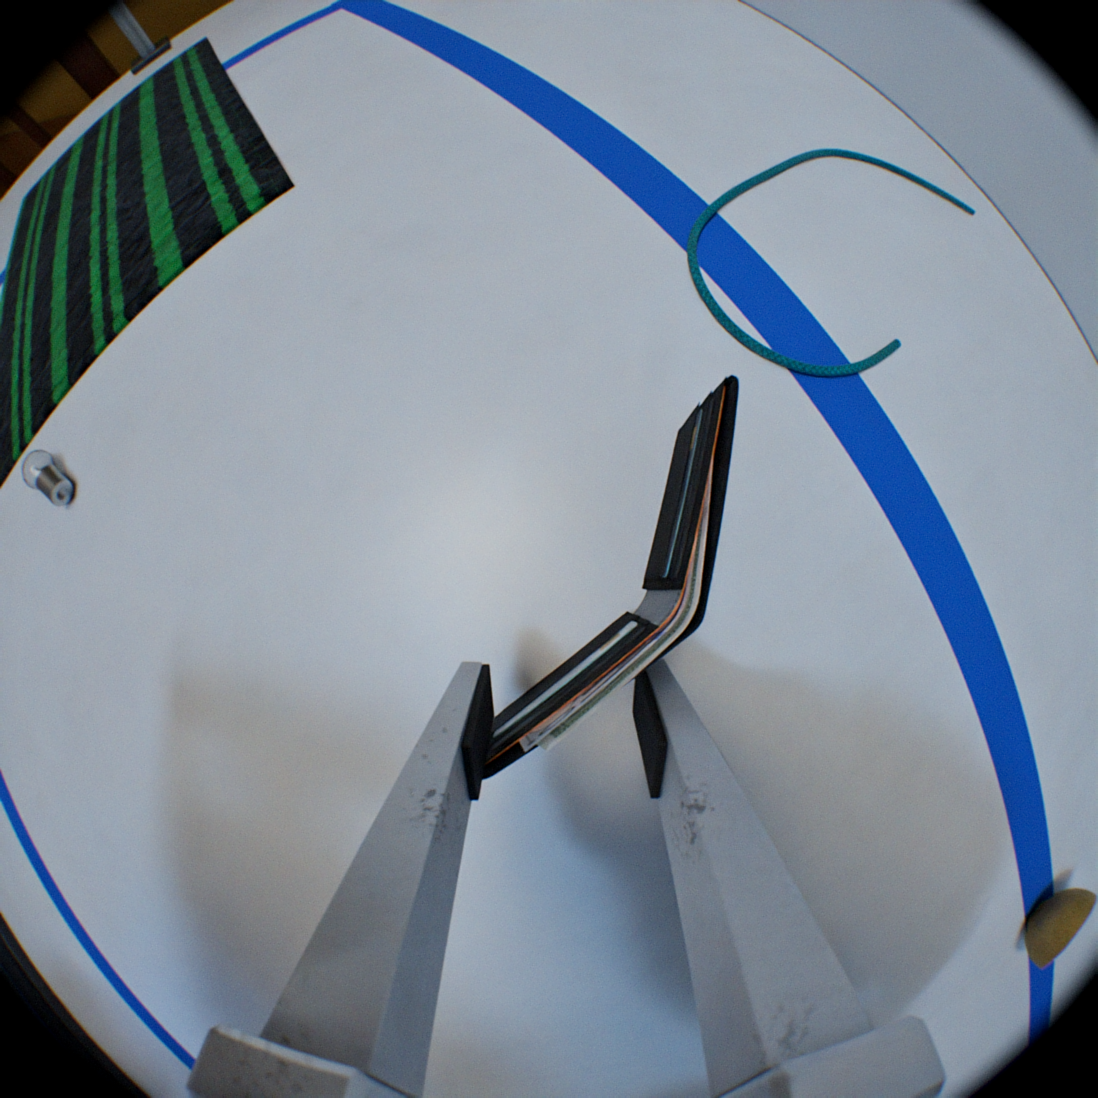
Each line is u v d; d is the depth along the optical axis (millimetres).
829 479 162
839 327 168
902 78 161
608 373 168
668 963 145
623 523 162
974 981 129
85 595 167
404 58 194
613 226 174
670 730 89
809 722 154
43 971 139
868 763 151
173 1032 139
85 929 147
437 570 163
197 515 168
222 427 171
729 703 155
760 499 162
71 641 165
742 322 168
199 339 176
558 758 156
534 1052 141
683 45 190
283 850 154
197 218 181
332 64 198
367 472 167
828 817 149
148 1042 136
